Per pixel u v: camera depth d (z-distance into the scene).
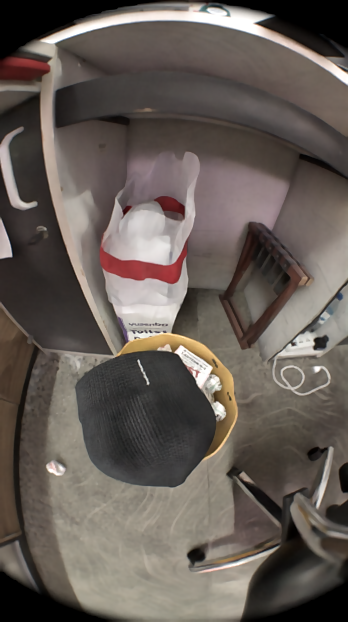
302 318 0.423
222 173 0.409
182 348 0.363
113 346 0.469
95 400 0.214
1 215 0.147
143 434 0.185
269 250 0.444
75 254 0.228
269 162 0.362
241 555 0.145
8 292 0.275
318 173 0.283
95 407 0.208
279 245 0.426
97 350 0.497
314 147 0.106
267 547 0.146
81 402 0.217
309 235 0.376
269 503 0.247
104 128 0.186
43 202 0.156
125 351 0.332
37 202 0.153
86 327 0.393
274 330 0.561
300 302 0.433
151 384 0.238
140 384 0.234
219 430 0.287
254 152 0.344
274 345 0.555
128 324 0.365
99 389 0.224
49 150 0.104
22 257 0.216
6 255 0.197
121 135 0.271
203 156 0.369
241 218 0.530
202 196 0.472
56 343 0.465
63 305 0.324
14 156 0.090
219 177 0.420
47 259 0.229
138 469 0.163
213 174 0.413
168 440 0.180
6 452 0.240
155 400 0.215
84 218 0.229
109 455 0.162
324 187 0.280
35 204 0.151
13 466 0.255
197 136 0.319
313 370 0.609
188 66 0.086
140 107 0.089
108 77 0.052
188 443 0.185
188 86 0.072
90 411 0.206
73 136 0.123
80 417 0.205
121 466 0.158
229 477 0.371
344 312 0.510
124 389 0.225
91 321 0.373
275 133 0.106
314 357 0.648
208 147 0.346
